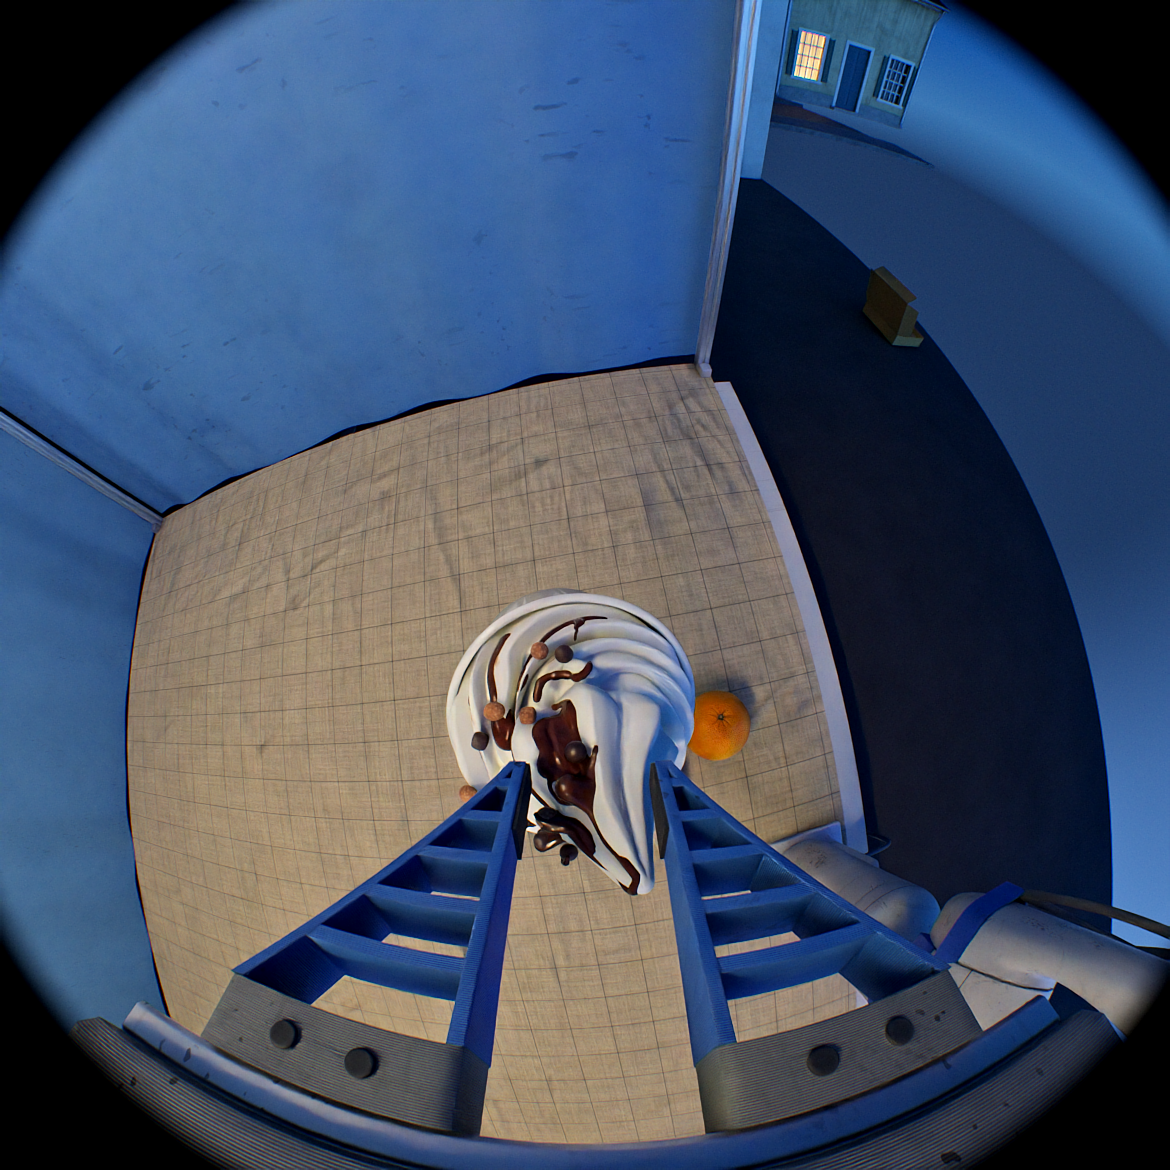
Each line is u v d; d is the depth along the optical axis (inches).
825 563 51.69
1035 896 4.39
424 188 11.84
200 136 5.22
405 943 14.84
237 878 15.61
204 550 23.46
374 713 18.94
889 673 46.16
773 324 68.58
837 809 16.06
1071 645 43.37
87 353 10.14
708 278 18.55
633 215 15.29
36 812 8.94
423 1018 13.17
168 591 22.63
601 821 3.52
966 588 48.84
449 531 22.01
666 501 21.76
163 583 22.96
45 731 11.40
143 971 11.05
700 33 6.38
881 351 66.01
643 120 10.42
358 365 20.60
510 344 22.45
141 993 9.84
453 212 13.52
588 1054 12.39
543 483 22.59
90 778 14.16
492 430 24.18
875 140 182.82
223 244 10.19
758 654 18.84
